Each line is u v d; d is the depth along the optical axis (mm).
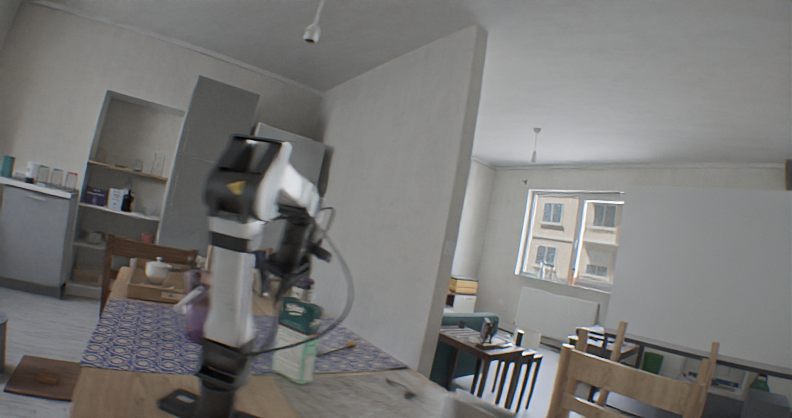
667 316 1824
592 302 4195
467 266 5817
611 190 4368
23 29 2220
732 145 2710
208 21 2728
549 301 4679
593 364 877
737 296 1501
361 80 3427
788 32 1166
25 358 1314
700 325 1645
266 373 732
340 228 3156
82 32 2592
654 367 3216
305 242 784
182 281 1309
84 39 2615
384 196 2707
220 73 3468
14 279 2024
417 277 2238
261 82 3740
